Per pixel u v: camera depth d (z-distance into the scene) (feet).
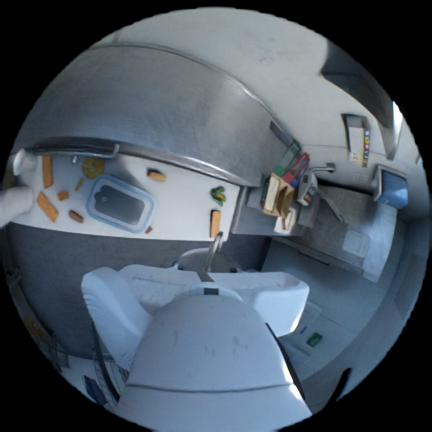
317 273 5.328
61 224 0.777
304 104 1.132
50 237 1.974
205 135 1.122
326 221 3.565
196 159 1.152
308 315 4.825
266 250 8.139
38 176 0.423
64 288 2.362
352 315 2.964
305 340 4.578
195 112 0.985
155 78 0.635
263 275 0.470
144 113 0.754
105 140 0.684
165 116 0.861
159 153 1.050
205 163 1.215
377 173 1.182
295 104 1.229
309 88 0.774
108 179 0.854
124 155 1.057
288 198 2.408
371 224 2.147
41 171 0.441
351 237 2.755
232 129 1.259
